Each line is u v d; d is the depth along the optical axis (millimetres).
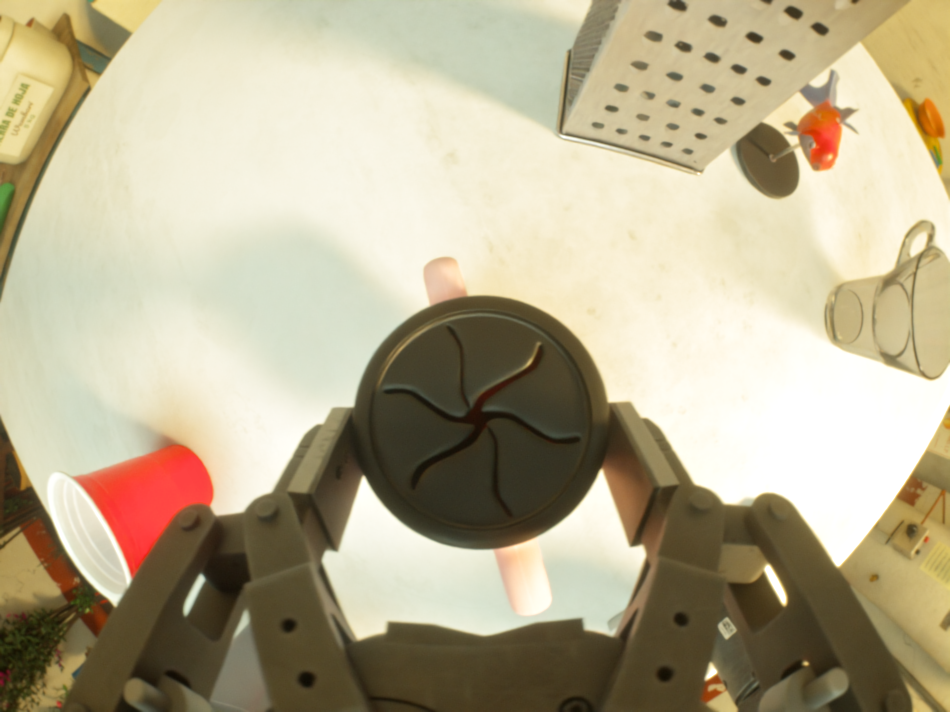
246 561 62
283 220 219
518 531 86
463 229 215
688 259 210
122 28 465
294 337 229
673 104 196
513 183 210
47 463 269
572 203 210
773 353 215
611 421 100
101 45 452
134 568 146
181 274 227
